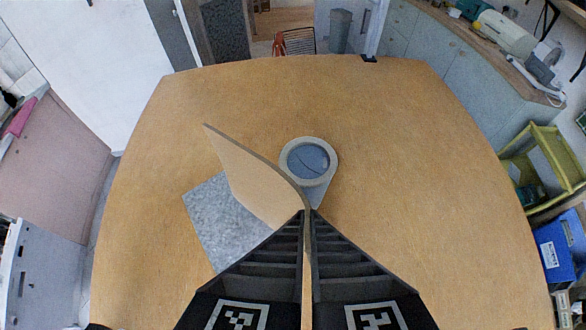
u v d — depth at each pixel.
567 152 0.511
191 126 0.552
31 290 0.314
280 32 1.119
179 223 0.397
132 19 0.570
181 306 0.304
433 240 0.376
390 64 0.753
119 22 0.555
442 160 0.491
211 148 0.507
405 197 0.434
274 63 0.730
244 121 0.558
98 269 0.316
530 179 0.740
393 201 0.429
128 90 0.881
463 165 0.482
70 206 0.823
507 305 0.268
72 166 0.870
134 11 0.543
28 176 0.517
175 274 0.337
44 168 0.638
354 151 0.503
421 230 0.390
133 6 0.523
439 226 0.393
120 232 0.373
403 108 0.599
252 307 0.053
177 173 0.466
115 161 1.339
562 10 0.298
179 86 0.671
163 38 0.725
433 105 0.617
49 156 0.678
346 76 0.684
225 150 0.205
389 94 0.635
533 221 0.625
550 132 0.577
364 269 0.076
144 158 0.491
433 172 0.470
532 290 0.269
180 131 0.543
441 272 0.337
